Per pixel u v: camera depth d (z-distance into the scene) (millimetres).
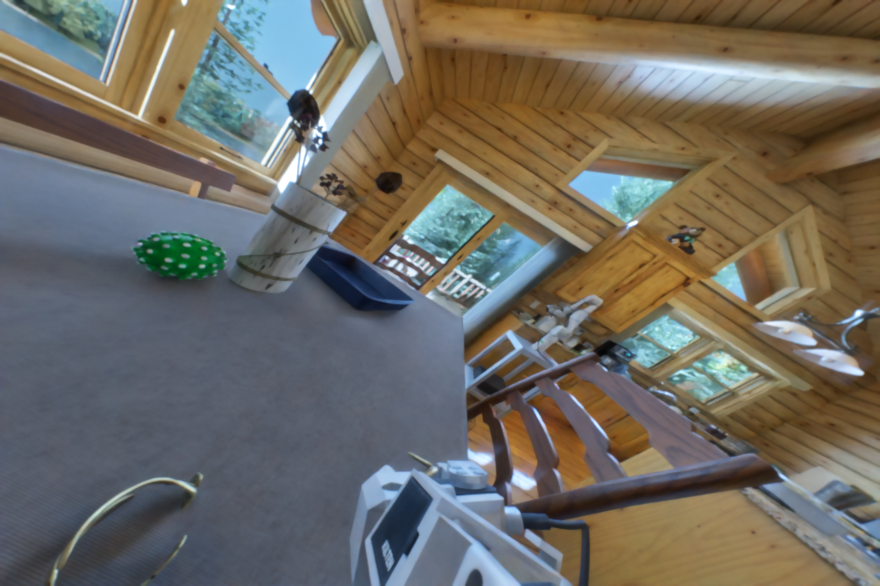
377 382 392
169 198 591
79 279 264
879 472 2065
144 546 137
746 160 2037
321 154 1477
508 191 2324
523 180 2279
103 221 376
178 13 760
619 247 2064
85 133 626
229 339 304
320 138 317
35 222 301
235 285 417
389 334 588
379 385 387
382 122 1811
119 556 130
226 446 201
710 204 2176
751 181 2084
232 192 1370
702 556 706
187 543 147
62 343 203
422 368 522
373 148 1980
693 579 687
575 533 975
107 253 321
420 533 64
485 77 1871
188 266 326
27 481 135
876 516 1929
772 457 2571
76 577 119
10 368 172
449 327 972
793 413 2650
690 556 722
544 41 1384
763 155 2012
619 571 804
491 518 97
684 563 720
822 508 1846
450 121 2212
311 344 386
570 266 2435
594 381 649
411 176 2379
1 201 302
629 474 997
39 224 302
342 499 213
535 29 1349
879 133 1530
